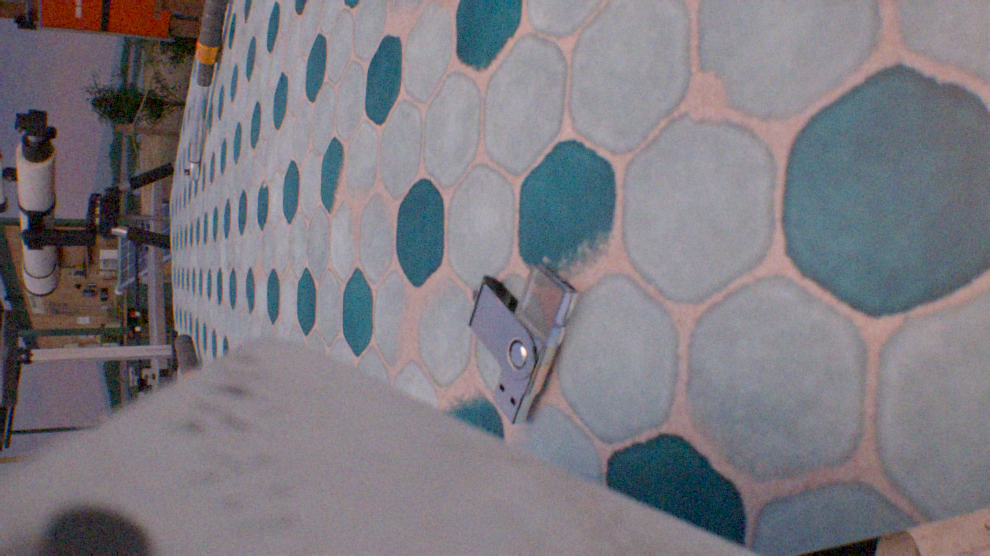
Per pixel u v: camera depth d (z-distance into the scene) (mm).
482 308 176
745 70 111
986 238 76
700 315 121
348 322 289
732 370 115
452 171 205
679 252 126
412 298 231
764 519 107
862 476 92
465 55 199
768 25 107
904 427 86
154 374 2451
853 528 92
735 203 114
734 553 60
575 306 154
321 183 325
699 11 120
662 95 129
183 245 961
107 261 5770
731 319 115
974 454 77
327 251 315
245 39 536
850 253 95
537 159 166
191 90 936
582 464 151
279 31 421
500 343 168
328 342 314
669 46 127
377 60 262
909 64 85
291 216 376
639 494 135
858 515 92
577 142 153
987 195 76
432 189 217
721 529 116
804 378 102
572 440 154
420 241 225
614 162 142
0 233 5071
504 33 180
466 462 50
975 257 78
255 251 467
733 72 114
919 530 398
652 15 131
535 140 167
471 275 195
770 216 108
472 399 195
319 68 334
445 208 209
